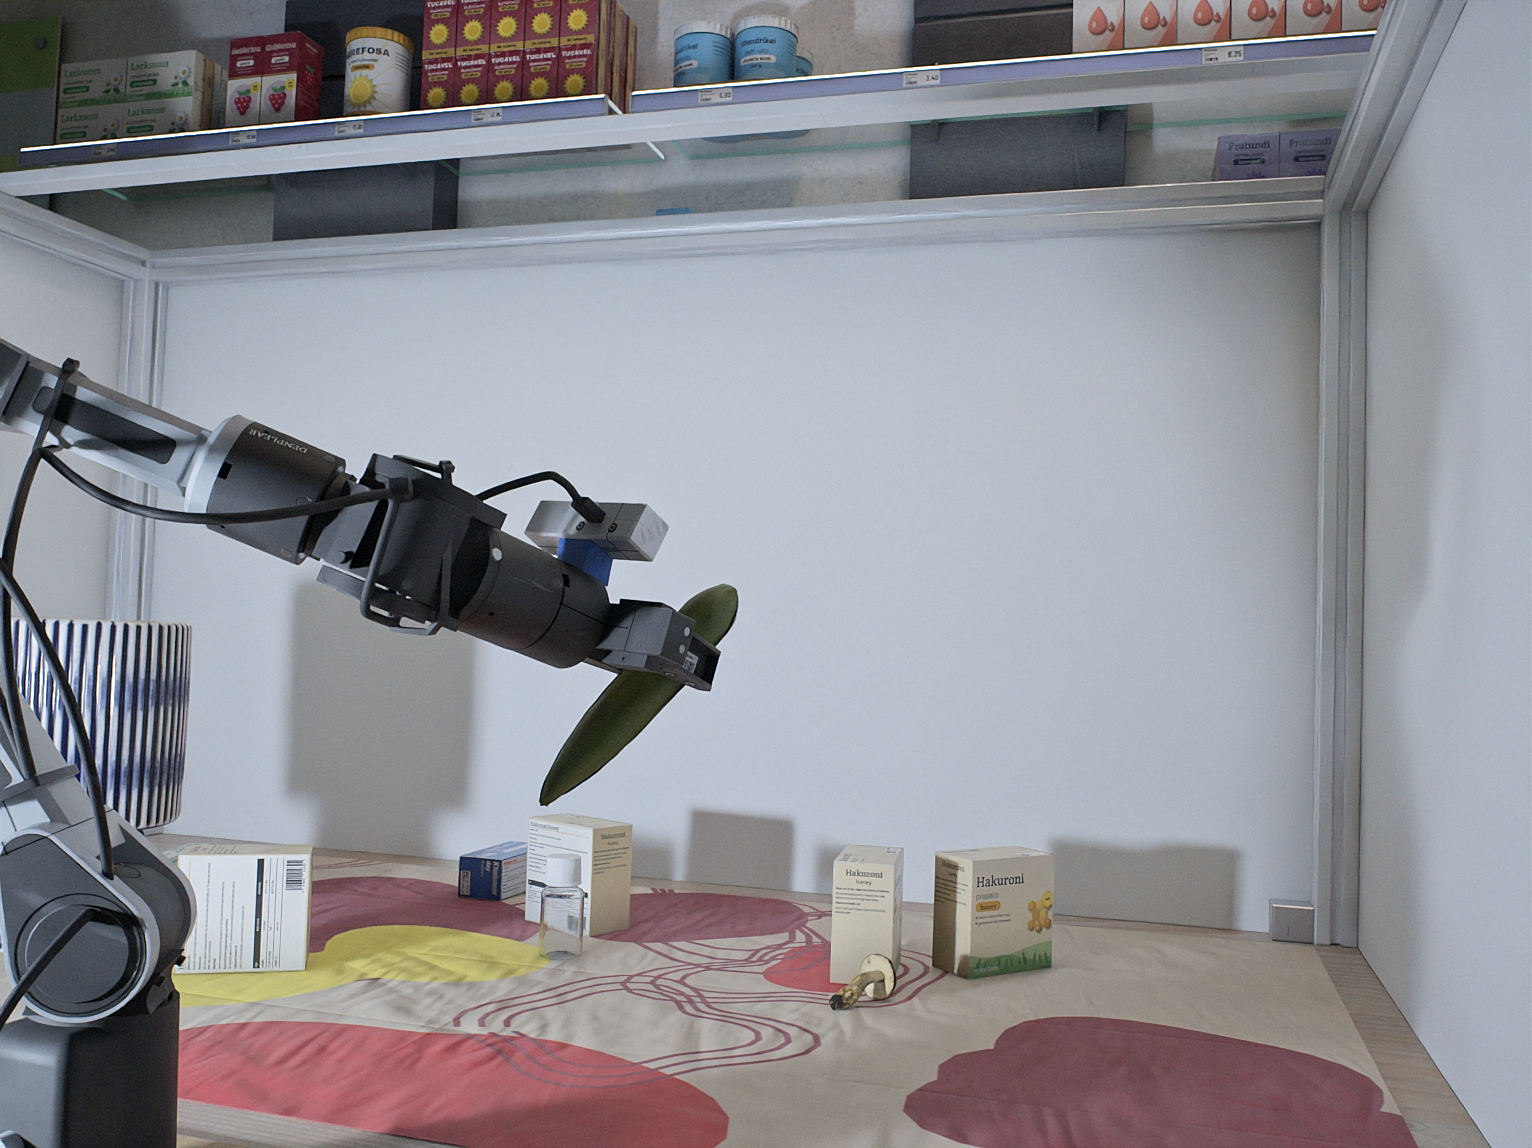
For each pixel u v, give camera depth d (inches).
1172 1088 33.67
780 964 45.27
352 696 65.42
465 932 48.39
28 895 22.96
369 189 84.41
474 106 76.61
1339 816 51.24
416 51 84.00
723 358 60.77
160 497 69.36
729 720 59.79
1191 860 53.86
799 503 59.38
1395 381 44.98
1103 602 55.39
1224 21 65.05
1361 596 51.10
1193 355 54.86
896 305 58.58
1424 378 39.98
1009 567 56.58
